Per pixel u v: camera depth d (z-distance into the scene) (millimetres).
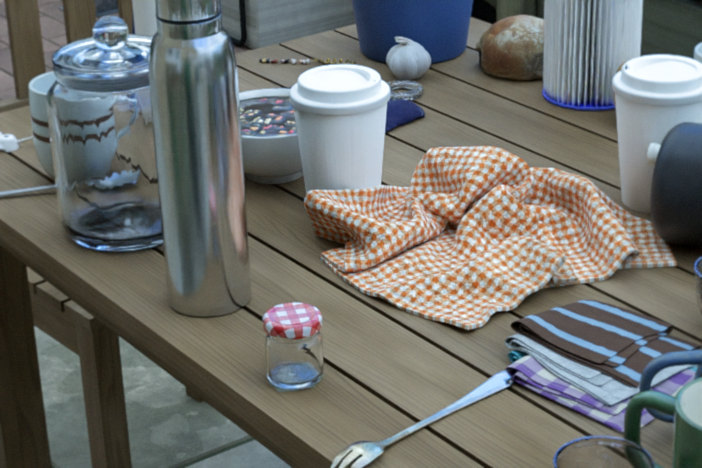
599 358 1267
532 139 1733
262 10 4295
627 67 1531
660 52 2543
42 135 1633
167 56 1297
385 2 1924
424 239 1484
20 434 1897
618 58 1790
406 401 1250
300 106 1506
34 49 2308
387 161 1690
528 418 1222
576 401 1233
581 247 1475
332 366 1311
